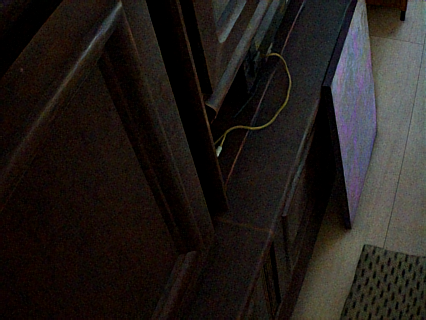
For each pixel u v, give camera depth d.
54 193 0.488
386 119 1.873
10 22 0.396
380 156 1.787
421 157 1.760
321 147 1.439
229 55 0.900
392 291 1.504
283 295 1.418
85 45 0.457
